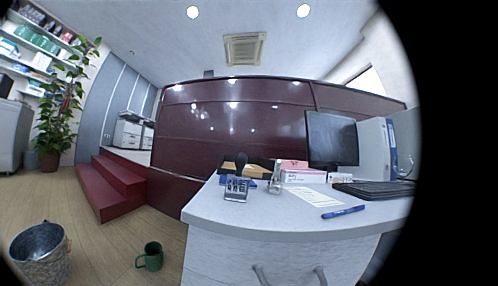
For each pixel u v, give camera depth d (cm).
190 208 14.2
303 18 56.1
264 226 9.1
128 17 97.8
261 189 23.2
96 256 23.6
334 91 44.2
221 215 12.6
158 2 81.7
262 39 124.2
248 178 17.3
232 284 8.0
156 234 59.6
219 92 93.0
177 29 137.5
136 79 275.7
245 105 81.5
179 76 300.3
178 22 122.1
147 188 104.5
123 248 37.4
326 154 26.5
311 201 12.0
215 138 87.8
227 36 139.9
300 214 9.5
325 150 27.0
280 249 7.5
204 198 18.3
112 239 40.4
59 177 72.6
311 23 55.2
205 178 84.6
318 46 80.8
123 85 236.4
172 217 86.6
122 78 227.5
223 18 107.0
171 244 52.4
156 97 379.0
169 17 111.1
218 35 144.2
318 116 30.1
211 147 87.9
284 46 120.6
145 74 288.2
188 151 95.7
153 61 230.2
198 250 12.2
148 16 104.3
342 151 22.3
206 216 12.3
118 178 87.7
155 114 363.4
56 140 80.9
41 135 57.5
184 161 95.6
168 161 102.7
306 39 83.9
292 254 6.4
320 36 63.3
